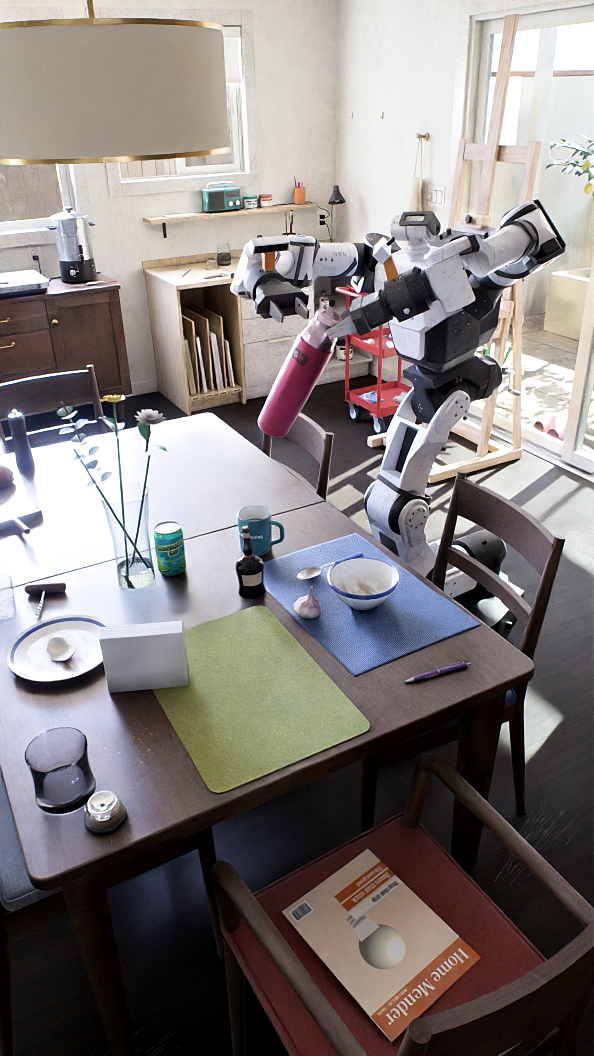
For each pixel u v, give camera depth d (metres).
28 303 4.144
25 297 4.114
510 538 1.846
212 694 1.402
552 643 2.691
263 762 1.254
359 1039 1.151
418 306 1.508
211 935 1.786
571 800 2.093
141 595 1.696
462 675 1.430
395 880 1.371
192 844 1.551
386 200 4.740
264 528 1.795
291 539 1.892
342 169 5.075
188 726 1.331
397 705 1.365
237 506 2.055
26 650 1.524
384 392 4.639
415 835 1.466
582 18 3.296
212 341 4.671
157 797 1.200
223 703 1.380
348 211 5.135
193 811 1.174
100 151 1.254
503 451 4.009
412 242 1.994
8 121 1.260
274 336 4.816
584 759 2.220
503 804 2.089
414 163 4.422
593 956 0.896
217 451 2.384
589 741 2.281
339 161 5.083
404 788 2.147
